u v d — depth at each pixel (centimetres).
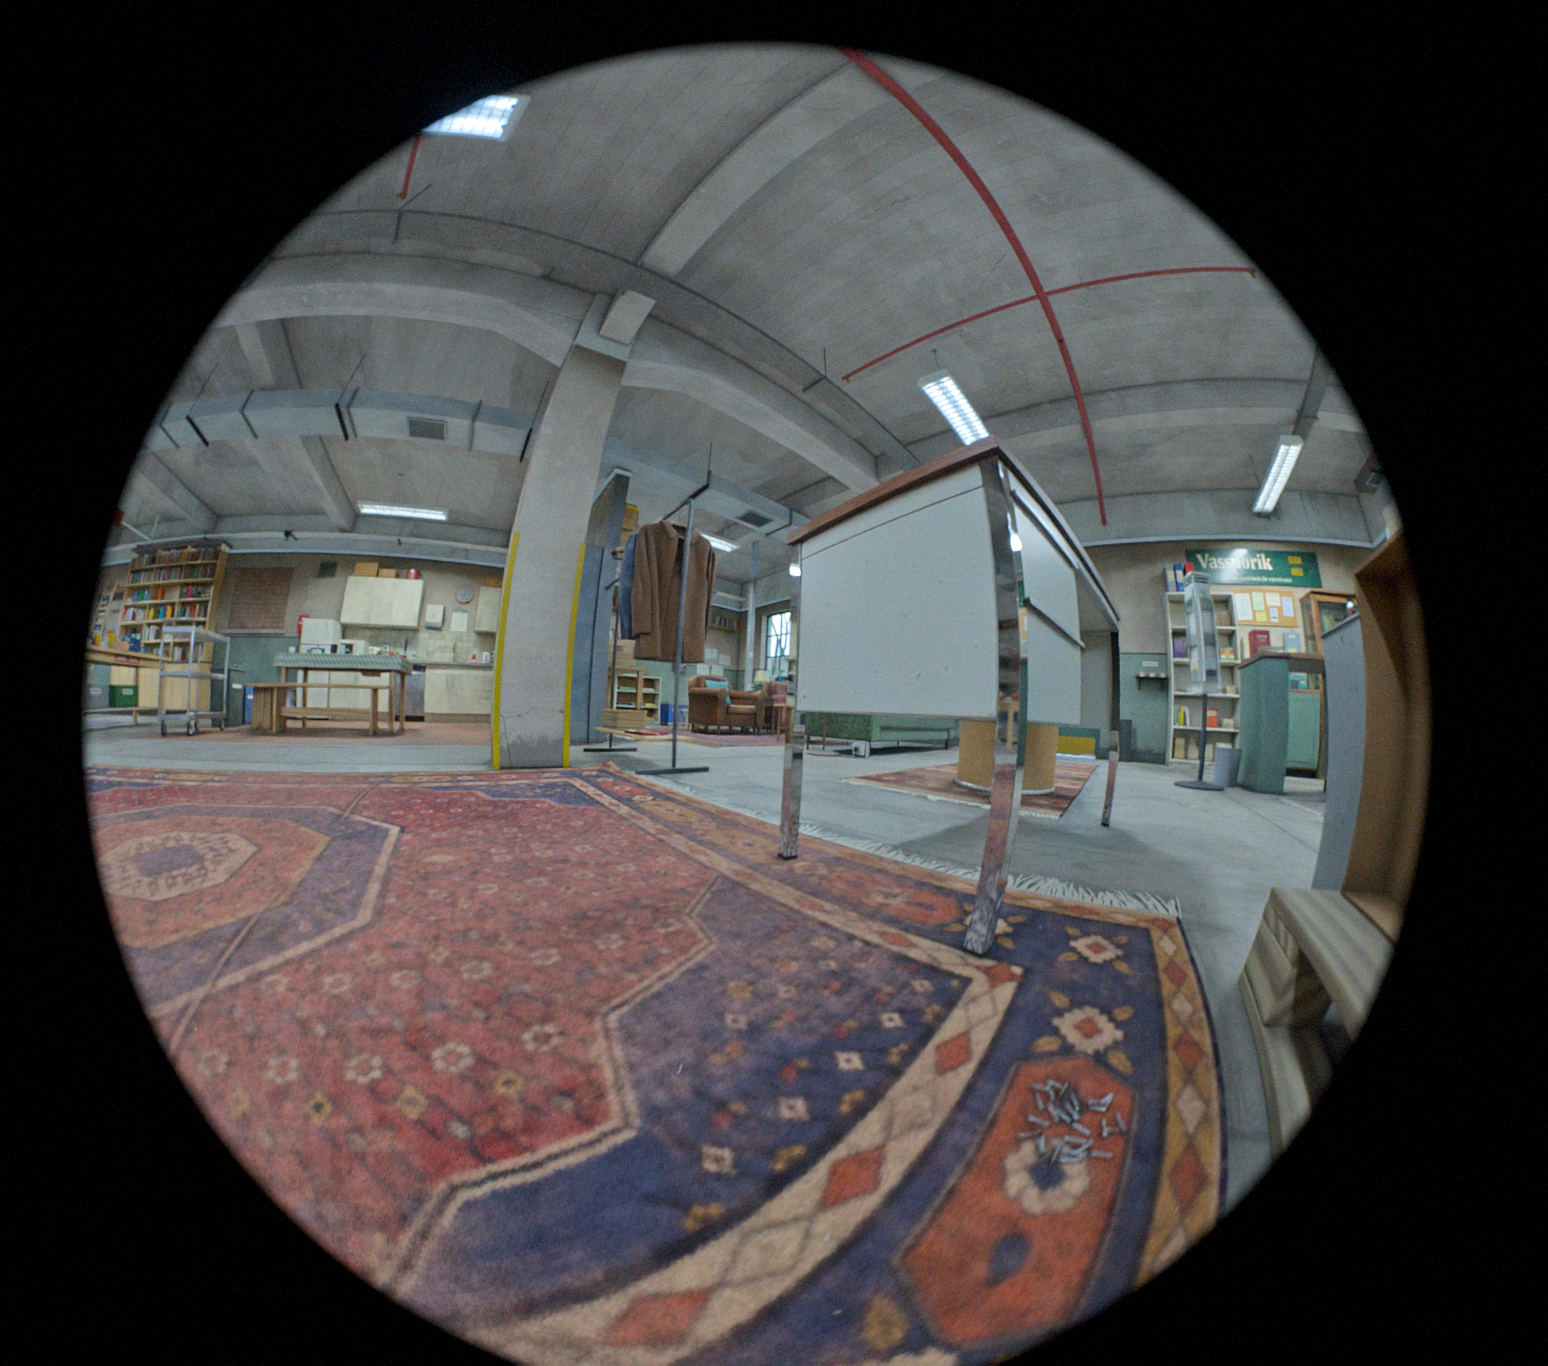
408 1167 7.9
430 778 126.1
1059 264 81.6
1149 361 114.2
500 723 165.5
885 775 217.8
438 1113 13.9
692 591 210.2
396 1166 7.3
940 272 126.7
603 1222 10.2
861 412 261.3
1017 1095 19.5
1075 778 205.5
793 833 84.7
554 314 144.6
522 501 160.4
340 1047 14.0
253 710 169.4
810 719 364.2
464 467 342.0
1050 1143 13.2
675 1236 10.1
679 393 283.9
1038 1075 20.9
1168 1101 10.5
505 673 165.7
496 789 125.1
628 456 312.3
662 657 206.1
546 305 138.5
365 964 26.2
